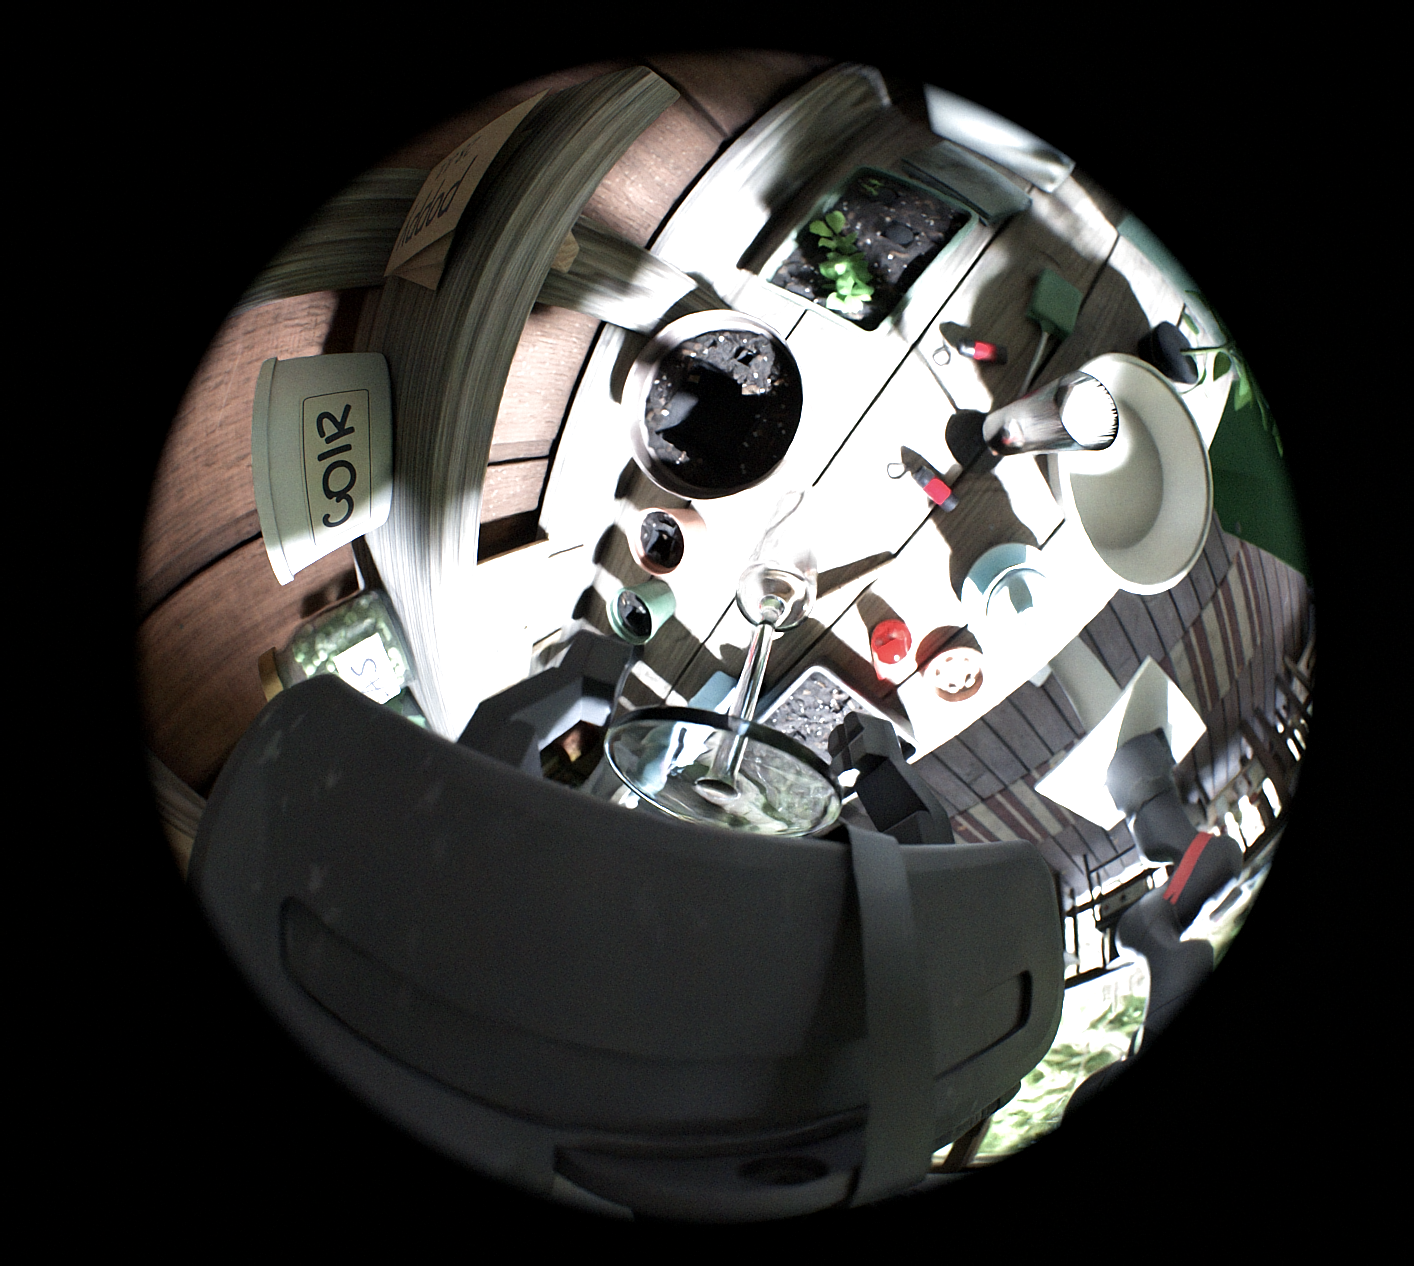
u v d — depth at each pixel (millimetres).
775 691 530
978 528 312
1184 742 248
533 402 283
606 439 367
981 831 1409
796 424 245
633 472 469
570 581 532
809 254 211
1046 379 196
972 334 214
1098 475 206
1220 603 383
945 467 302
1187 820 138
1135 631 726
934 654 402
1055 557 276
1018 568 259
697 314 207
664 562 437
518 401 266
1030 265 121
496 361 64
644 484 470
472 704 172
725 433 336
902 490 336
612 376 294
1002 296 169
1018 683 354
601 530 508
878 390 297
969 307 197
